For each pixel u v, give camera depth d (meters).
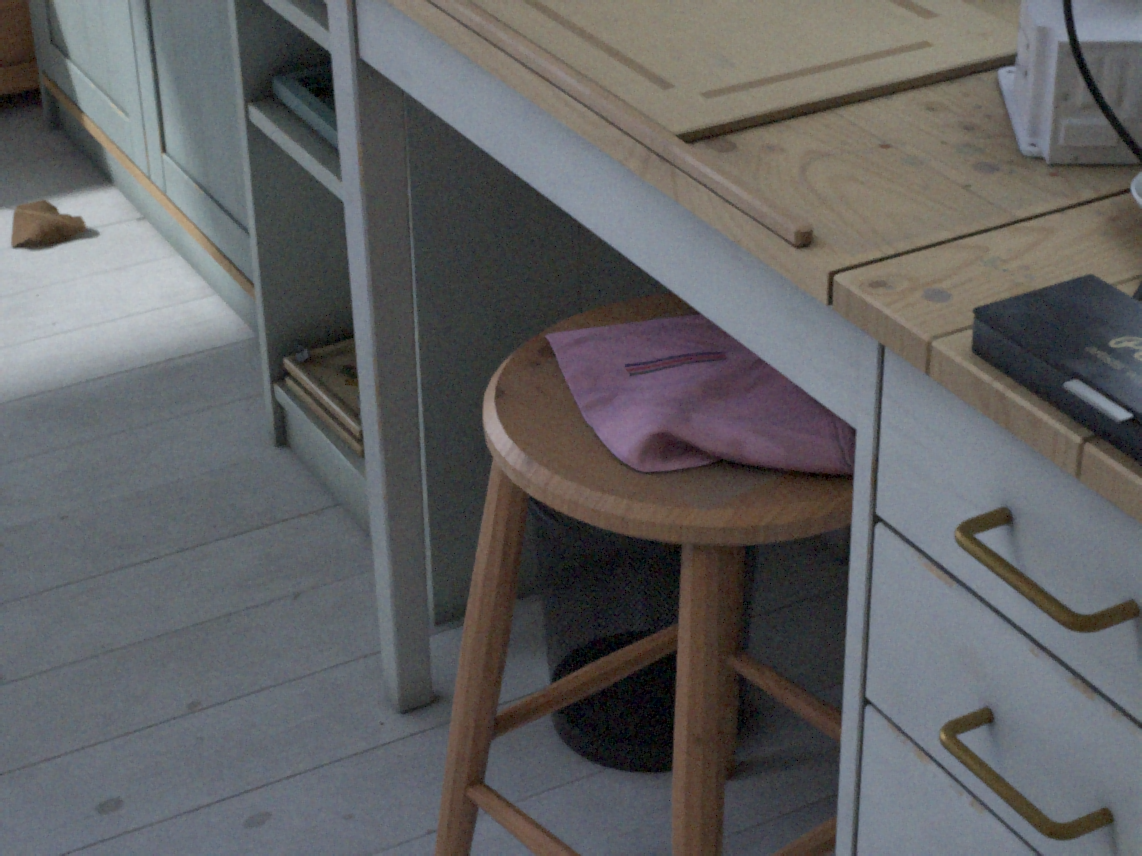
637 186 1.454
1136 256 1.242
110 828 1.997
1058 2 1.358
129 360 2.723
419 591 2.073
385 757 2.075
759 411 1.557
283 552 2.364
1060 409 1.099
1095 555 1.124
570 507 1.513
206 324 2.797
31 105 3.403
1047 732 1.199
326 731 2.108
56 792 2.040
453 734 1.773
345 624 2.252
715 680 1.533
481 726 1.762
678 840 1.579
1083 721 1.168
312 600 2.289
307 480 2.484
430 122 1.999
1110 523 1.107
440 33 1.594
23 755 2.086
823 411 1.543
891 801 1.360
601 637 2.174
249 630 2.247
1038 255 1.245
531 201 2.085
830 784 2.030
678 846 1.580
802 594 2.282
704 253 1.401
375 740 2.096
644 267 1.474
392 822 1.998
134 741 2.101
